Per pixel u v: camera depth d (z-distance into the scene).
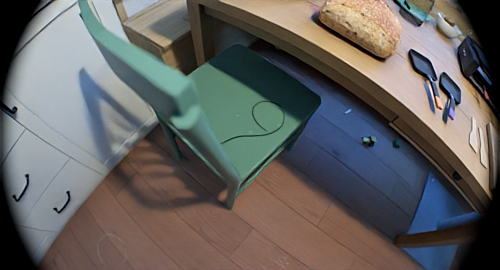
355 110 1.233
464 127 0.316
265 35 0.527
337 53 0.362
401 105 0.326
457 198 0.979
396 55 0.389
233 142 0.589
